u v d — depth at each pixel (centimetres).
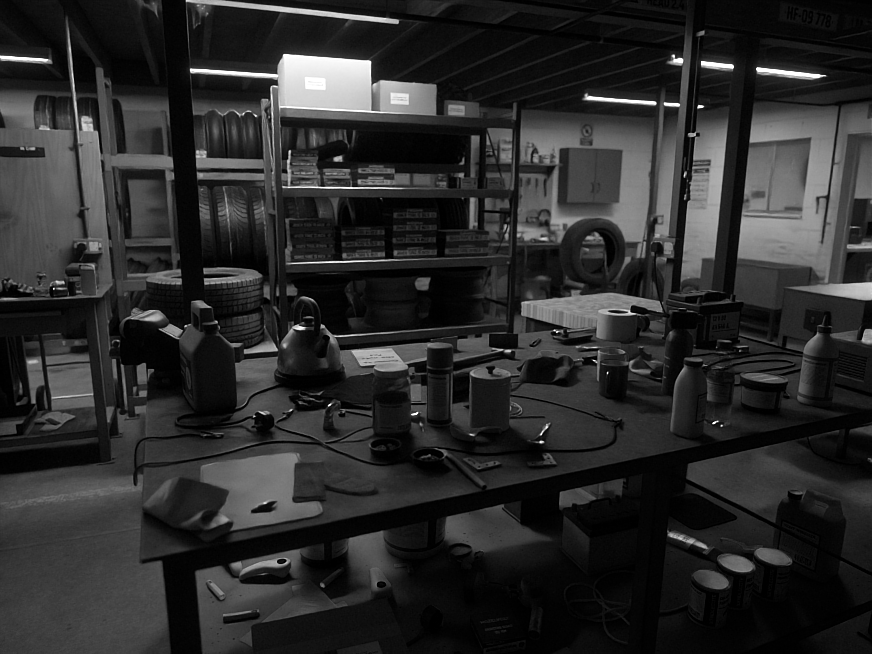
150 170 610.3
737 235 406.4
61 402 432.4
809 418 160.8
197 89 610.9
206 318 164.1
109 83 391.6
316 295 368.4
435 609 179.2
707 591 179.6
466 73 599.4
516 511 241.1
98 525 272.8
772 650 177.4
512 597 189.7
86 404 428.8
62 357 550.4
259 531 105.1
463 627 181.4
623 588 199.9
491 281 704.5
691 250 785.2
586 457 136.0
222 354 161.6
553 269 798.9
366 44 483.0
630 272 609.4
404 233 372.0
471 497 123.2
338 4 320.0
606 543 206.7
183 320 323.4
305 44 504.5
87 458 341.6
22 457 341.9
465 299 396.7
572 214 793.1
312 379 183.5
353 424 154.5
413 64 503.6
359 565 211.4
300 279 391.0
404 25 398.9
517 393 179.7
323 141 594.1
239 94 625.8
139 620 212.2
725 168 402.2
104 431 333.0
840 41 401.2
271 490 119.2
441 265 380.9
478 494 120.1
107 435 333.9
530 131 749.4
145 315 186.4
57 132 338.0
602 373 176.2
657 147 534.3
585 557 207.1
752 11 371.4
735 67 389.2
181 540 102.1
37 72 557.5
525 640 171.6
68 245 350.5
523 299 708.1
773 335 661.2
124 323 180.5
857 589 199.5
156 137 606.5
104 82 363.7
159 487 120.4
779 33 382.0
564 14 338.8
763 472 330.9
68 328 317.4
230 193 399.6
